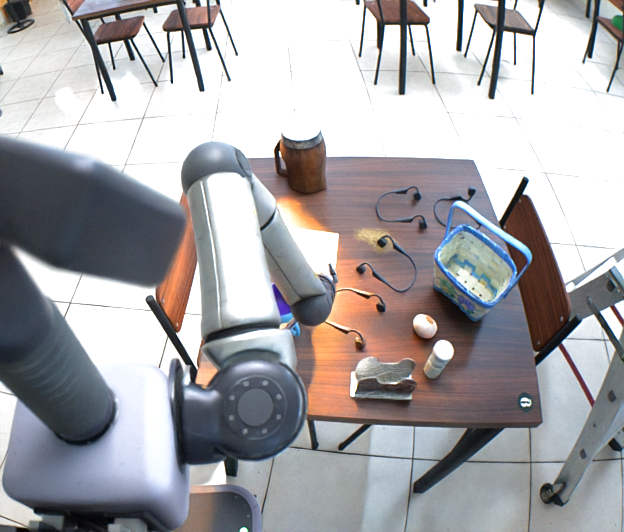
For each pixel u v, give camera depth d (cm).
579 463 57.2
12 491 39.3
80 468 37.6
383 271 85.4
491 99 174.3
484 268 67.4
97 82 361.7
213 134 257.9
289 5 335.2
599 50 134.4
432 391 64.7
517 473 82.8
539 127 145.4
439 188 89.3
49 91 386.0
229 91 280.6
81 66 396.7
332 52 264.9
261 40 310.3
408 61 226.1
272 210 53.5
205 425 38.1
